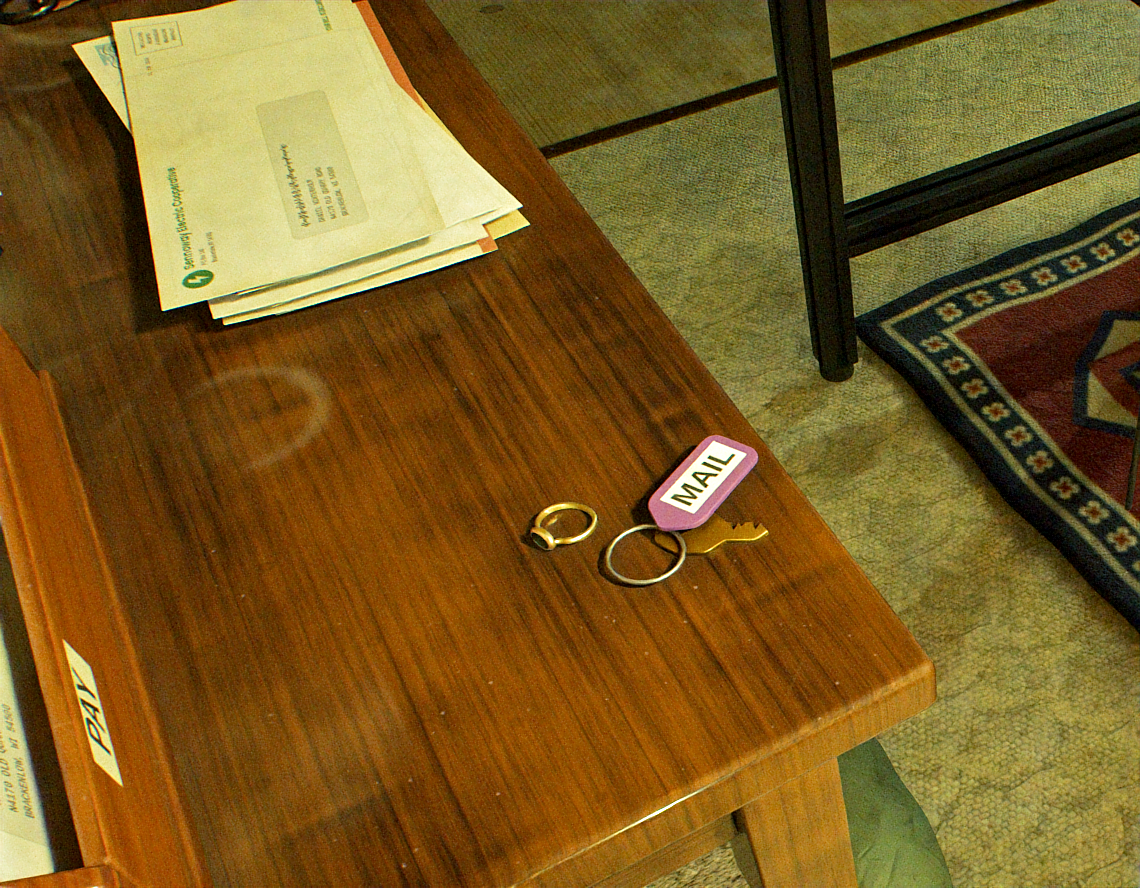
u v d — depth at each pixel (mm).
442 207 510
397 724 374
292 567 410
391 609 400
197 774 362
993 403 1575
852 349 1577
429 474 437
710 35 2135
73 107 574
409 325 485
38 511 365
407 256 493
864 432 1551
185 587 404
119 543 415
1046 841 1210
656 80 2043
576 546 418
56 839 308
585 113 1979
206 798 357
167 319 485
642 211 1823
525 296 497
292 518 423
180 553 413
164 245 484
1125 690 1321
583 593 406
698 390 466
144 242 514
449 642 393
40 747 326
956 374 1605
